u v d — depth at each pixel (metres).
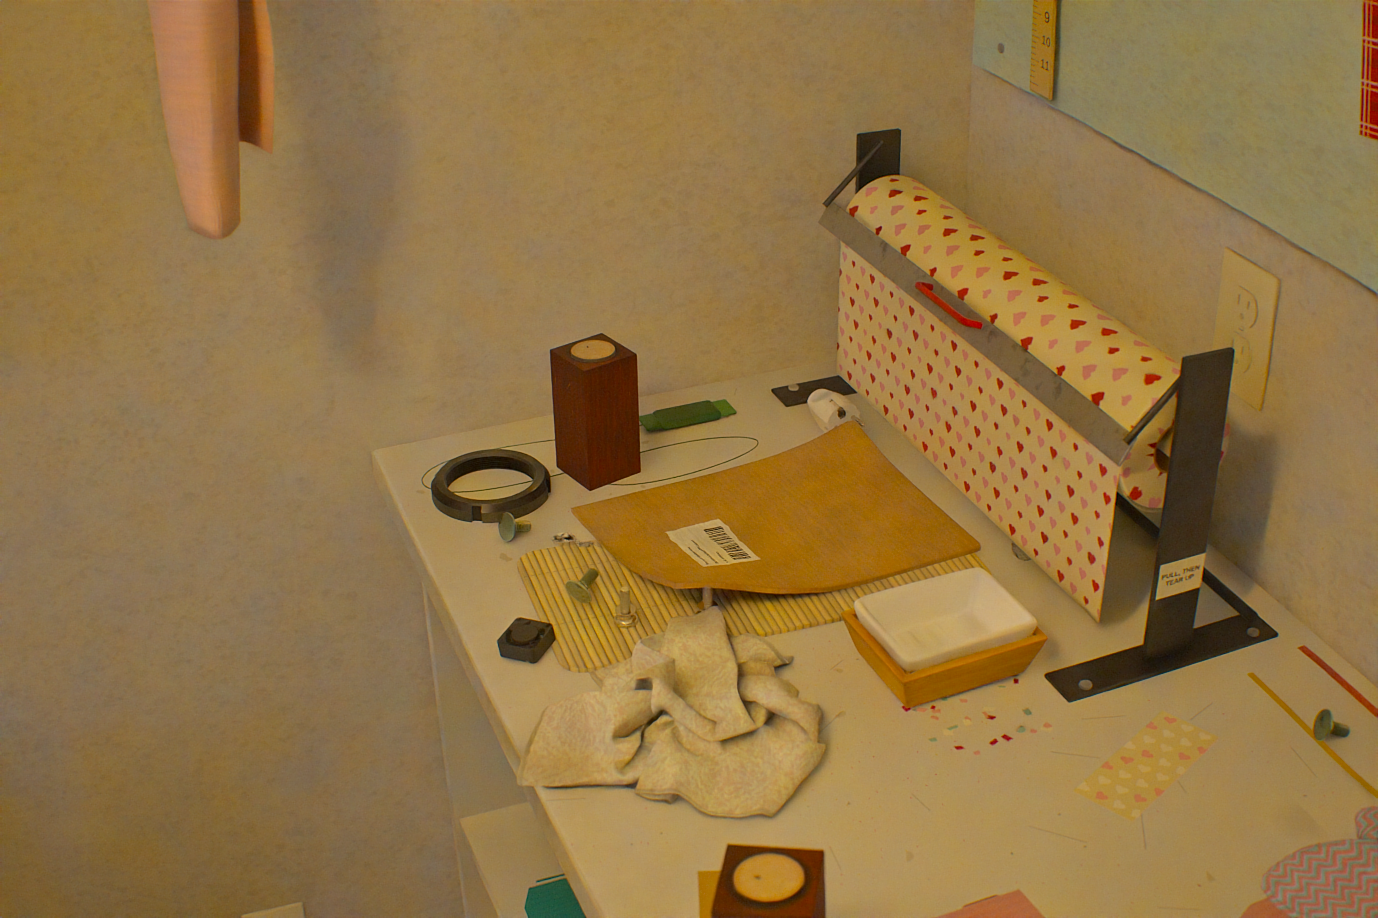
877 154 1.579
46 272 1.391
